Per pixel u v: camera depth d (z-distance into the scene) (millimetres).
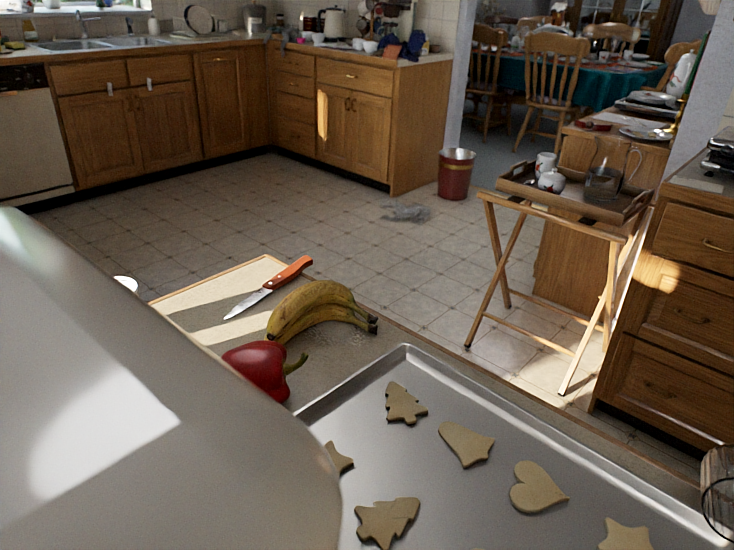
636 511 550
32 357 294
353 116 3621
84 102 3169
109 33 3691
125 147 3455
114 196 3544
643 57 4688
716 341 1520
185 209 3404
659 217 1524
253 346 653
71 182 3278
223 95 3857
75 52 3019
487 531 524
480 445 610
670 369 1647
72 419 256
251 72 3986
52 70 2983
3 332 313
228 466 248
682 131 1938
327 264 2847
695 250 1471
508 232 3287
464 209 3579
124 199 3507
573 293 2508
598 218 1734
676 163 1988
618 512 548
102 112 3269
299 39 3720
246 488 242
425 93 3539
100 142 3325
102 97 3235
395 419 645
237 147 4111
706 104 1860
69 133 3169
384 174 3618
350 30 4139
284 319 731
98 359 295
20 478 226
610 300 1934
